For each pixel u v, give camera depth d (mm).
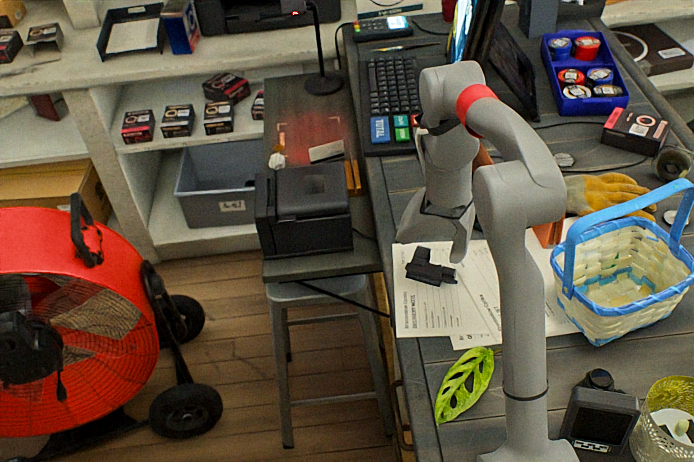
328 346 2112
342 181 1310
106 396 1900
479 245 1168
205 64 1862
